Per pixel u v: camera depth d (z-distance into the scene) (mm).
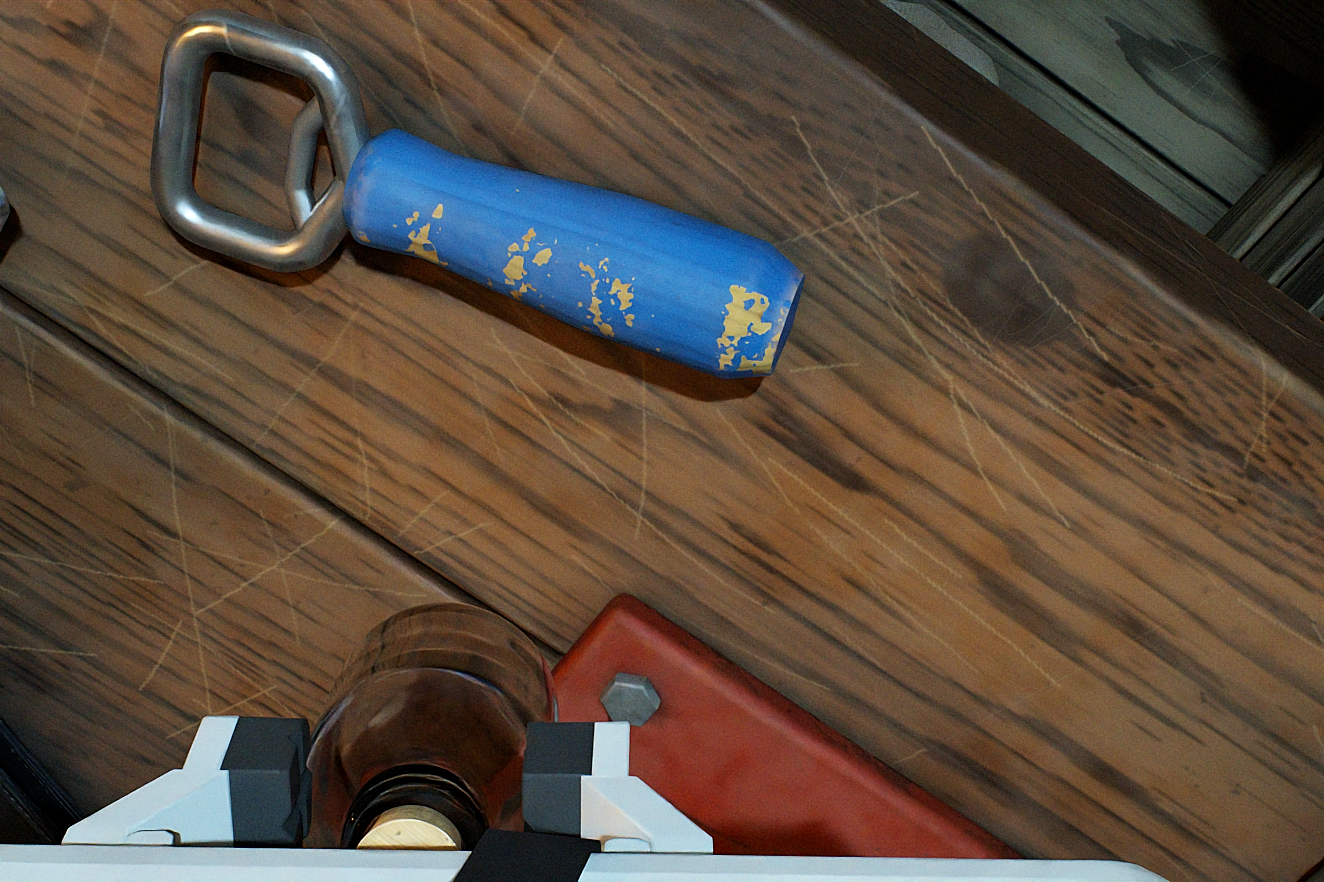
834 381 454
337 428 487
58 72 454
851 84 419
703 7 417
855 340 448
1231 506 450
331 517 502
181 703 540
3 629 539
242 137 453
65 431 503
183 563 516
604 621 485
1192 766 486
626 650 486
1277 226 1063
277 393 485
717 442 468
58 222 474
